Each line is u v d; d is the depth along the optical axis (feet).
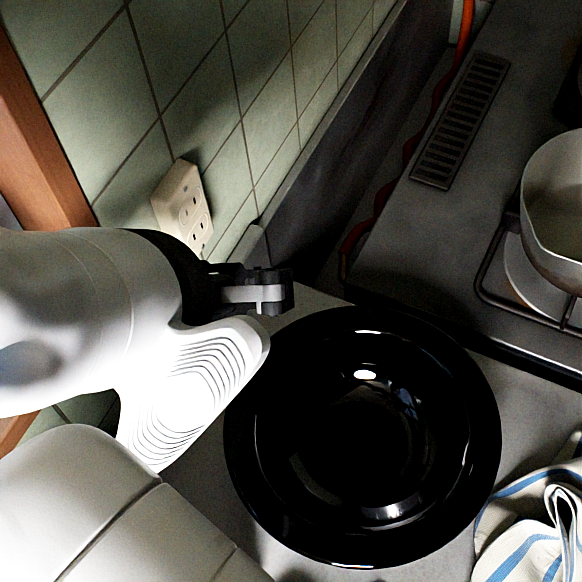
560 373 2.684
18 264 0.774
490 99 3.236
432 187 3.045
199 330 1.143
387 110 3.617
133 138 1.822
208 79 2.048
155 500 0.631
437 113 3.242
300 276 3.309
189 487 2.489
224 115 2.208
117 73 1.673
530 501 2.336
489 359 2.650
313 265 3.428
